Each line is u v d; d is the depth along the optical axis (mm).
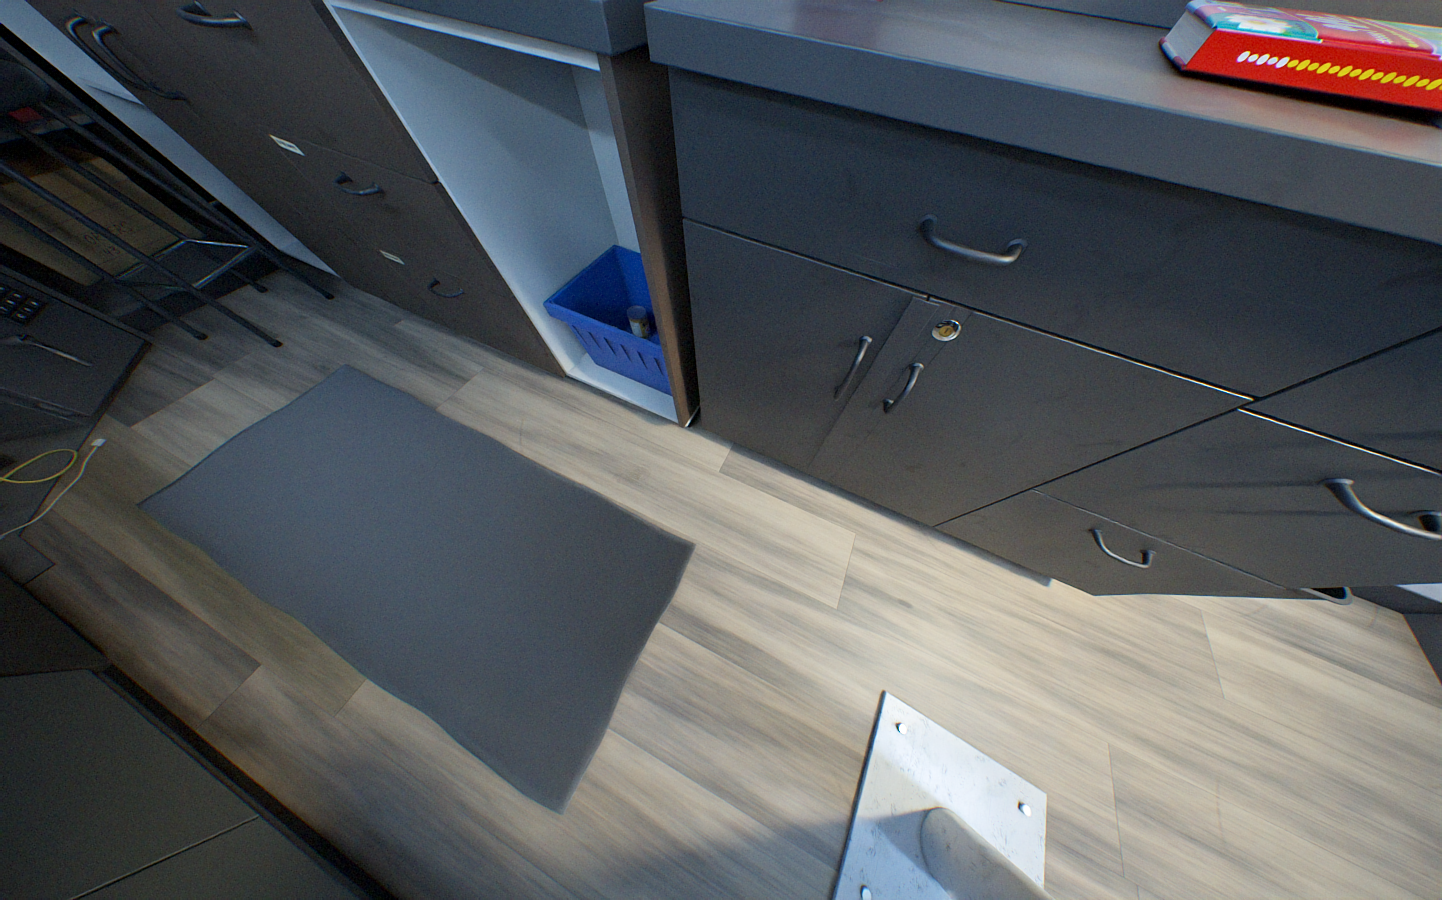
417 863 601
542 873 604
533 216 769
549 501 945
